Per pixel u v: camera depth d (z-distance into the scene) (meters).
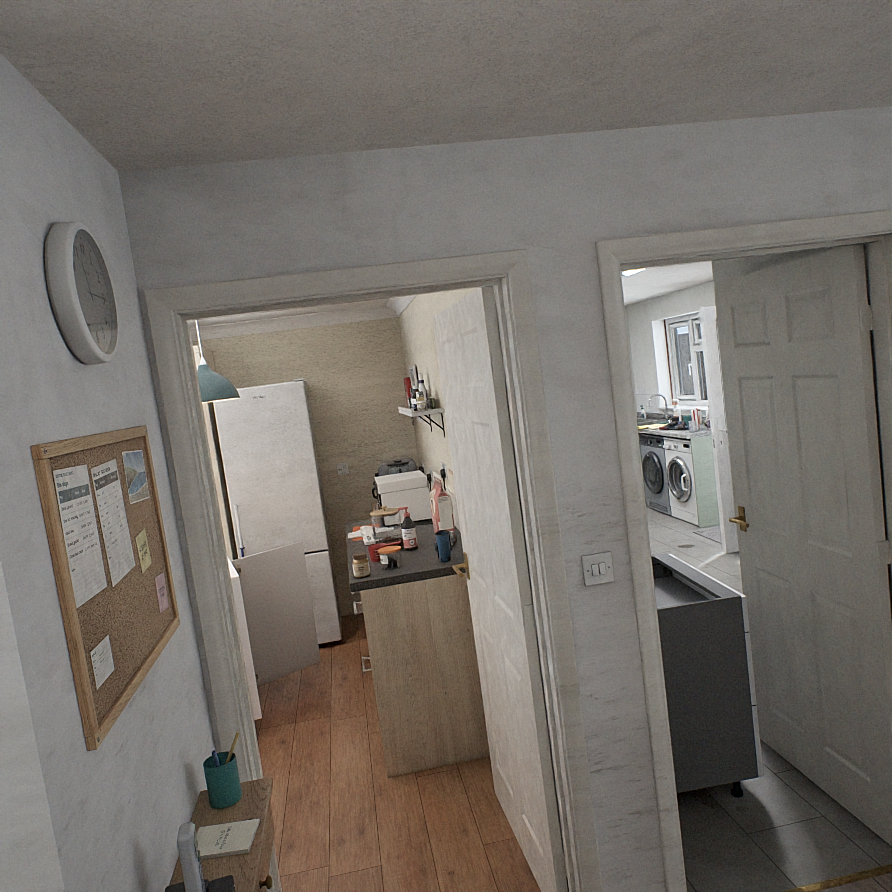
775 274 2.634
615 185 1.968
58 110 1.387
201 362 3.725
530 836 2.501
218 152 1.732
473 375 2.339
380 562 3.529
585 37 1.371
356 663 4.738
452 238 1.911
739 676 2.759
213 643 1.876
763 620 3.063
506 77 1.511
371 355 5.651
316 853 2.836
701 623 2.726
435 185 1.894
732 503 6.037
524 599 2.156
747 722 2.778
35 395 1.093
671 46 1.464
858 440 2.334
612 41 1.404
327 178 1.851
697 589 3.134
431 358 4.173
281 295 1.845
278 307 1.905
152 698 1.444
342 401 5.643
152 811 1.346
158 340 1.800
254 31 1.188
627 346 1.999
